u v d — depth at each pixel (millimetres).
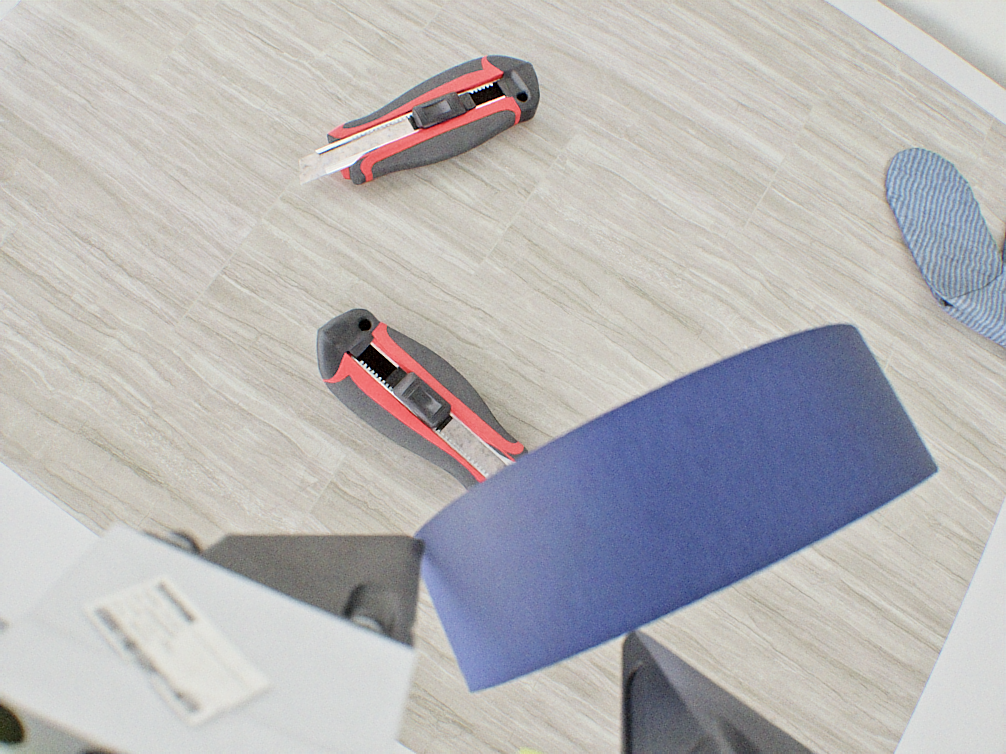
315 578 111
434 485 478
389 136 507
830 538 502
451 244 516
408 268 508
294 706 81
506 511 141
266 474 466
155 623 82
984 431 535
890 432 144
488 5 565
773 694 473
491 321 507
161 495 455
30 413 456
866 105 588
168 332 478
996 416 539
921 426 529
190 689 76
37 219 484
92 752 66
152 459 459
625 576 129
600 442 134
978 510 520
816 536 127
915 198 564
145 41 524
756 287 537
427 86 517
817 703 475
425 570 167
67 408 459
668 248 535
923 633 494
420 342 498
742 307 532
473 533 147
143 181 499
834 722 474
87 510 447
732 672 473
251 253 497
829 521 128
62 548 441
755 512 127
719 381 135
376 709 86
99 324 474
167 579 88
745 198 553
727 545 126
